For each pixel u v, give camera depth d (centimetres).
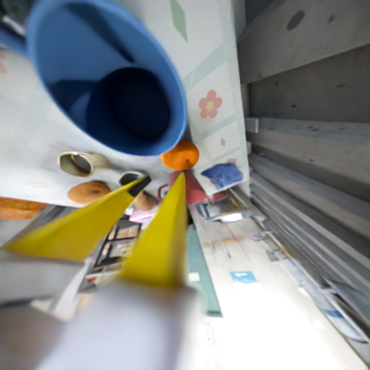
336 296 45.5
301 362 85.9
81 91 6.5
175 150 13.1
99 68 6.6
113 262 136.2
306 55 7.5
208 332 119.7
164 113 12.1
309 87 9.9
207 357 111.2
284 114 13.6
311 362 84.0
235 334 111.0
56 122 11.4
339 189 14.2
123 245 256.0
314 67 8.8
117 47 5.3
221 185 28.3
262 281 124.2
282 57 8.6
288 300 107.1
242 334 108.8
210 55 9.1
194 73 9.9
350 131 9.0
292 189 20.1
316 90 9.6
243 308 119.0
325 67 8.3
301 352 88.3
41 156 14.4
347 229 17.8
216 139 16.8
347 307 41.0
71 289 231.3
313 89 9.7
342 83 8.2
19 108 10.0
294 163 17.8
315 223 21.4
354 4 5.1
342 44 6.1
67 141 13.3
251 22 10.1
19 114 10.3
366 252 16.1
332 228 19.3
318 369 81.3
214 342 114.9
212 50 8.9
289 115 13.1
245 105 17.4
